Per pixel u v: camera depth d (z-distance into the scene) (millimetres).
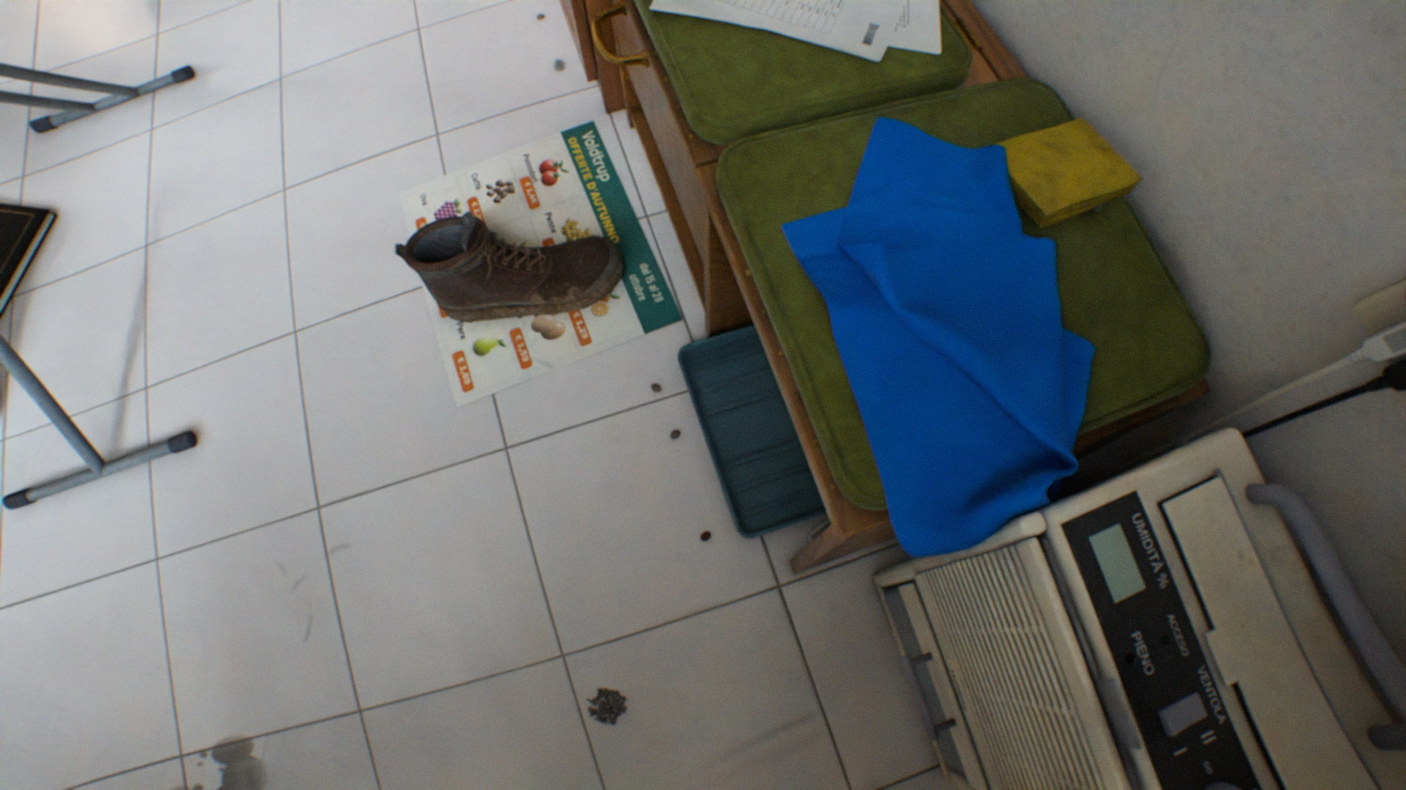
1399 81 365
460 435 1017
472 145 1186
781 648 913
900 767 856
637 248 1107
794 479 971
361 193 1162
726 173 616
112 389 1057
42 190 1206
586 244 1042
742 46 661
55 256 1152
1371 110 382
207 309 1100
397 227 1136
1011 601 515
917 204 594
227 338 1080
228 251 1136
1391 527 445
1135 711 419
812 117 656
